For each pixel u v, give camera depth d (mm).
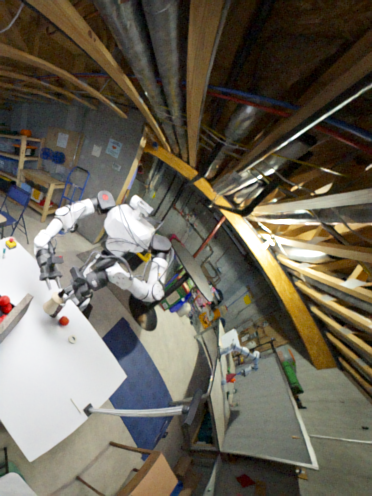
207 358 1475
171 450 822
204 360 1466
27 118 1708
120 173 1350
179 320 1885
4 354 863
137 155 945
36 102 1231
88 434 1200
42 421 699
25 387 783
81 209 754
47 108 1252
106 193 648
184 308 1753
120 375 809
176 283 1255
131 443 1075
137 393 1349
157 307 1976
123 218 613
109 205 665
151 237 572
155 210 3187
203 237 1816
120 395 1365
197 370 1396
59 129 1502
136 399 1317
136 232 586
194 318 1939
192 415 145
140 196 2153
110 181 1570
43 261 768
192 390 1240
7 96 1103
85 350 886
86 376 812
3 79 628
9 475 558
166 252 515
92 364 845
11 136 1867
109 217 686
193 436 748
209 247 1720
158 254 547
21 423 694
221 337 867
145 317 1810
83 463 1042
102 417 1277
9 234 2477
